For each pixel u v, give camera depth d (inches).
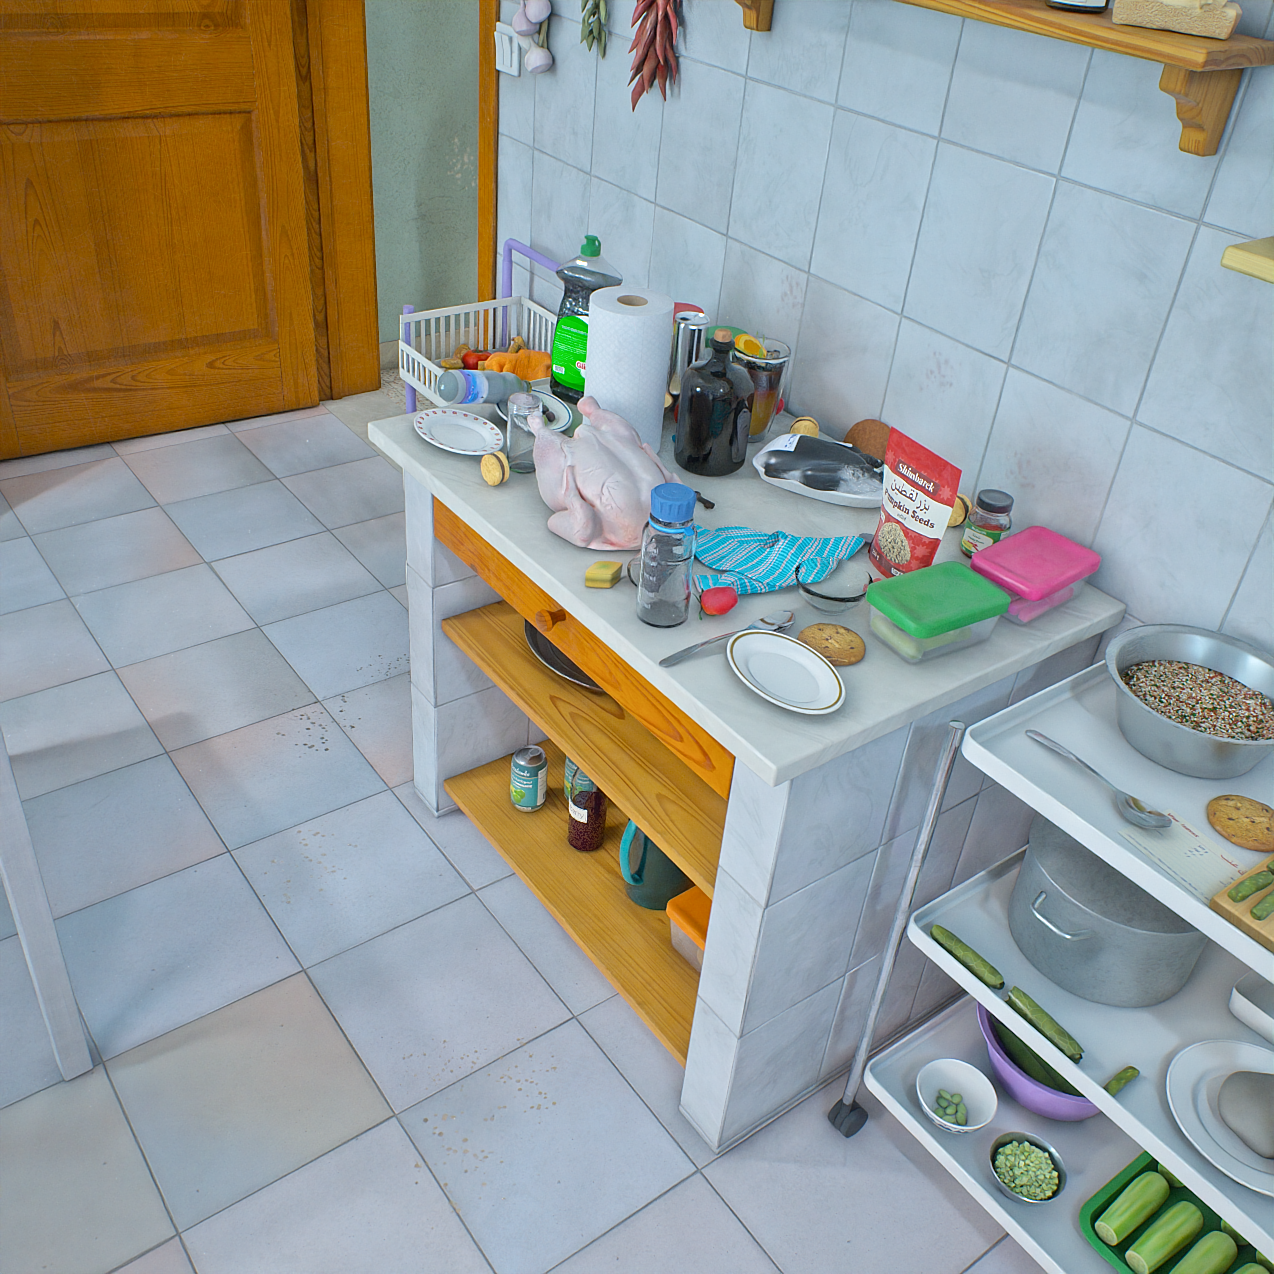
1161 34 50.39
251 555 119.00
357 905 83.82
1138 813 52.52
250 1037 74.59
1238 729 55.23
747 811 57.90
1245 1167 52.06
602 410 68.81
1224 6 50.06
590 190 92.73
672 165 84.33
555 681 77.00
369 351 149.05
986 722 55.74
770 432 79.11
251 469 133.16
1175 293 58.20
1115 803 53.12
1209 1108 54.73
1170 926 55.98
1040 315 64.38
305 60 127.63
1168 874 49.76
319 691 102.61
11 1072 71.41
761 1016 65.04
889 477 64.23
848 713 55.29
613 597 61.60
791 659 58.06
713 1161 70.37
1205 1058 56.46
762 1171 70.04
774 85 74.79
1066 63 59.24
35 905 63.62
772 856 57.31
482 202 104.44
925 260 69.34
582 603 60.96
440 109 145.20
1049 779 54.09
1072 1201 63.81
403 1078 73.11
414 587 82.18
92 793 90.62
